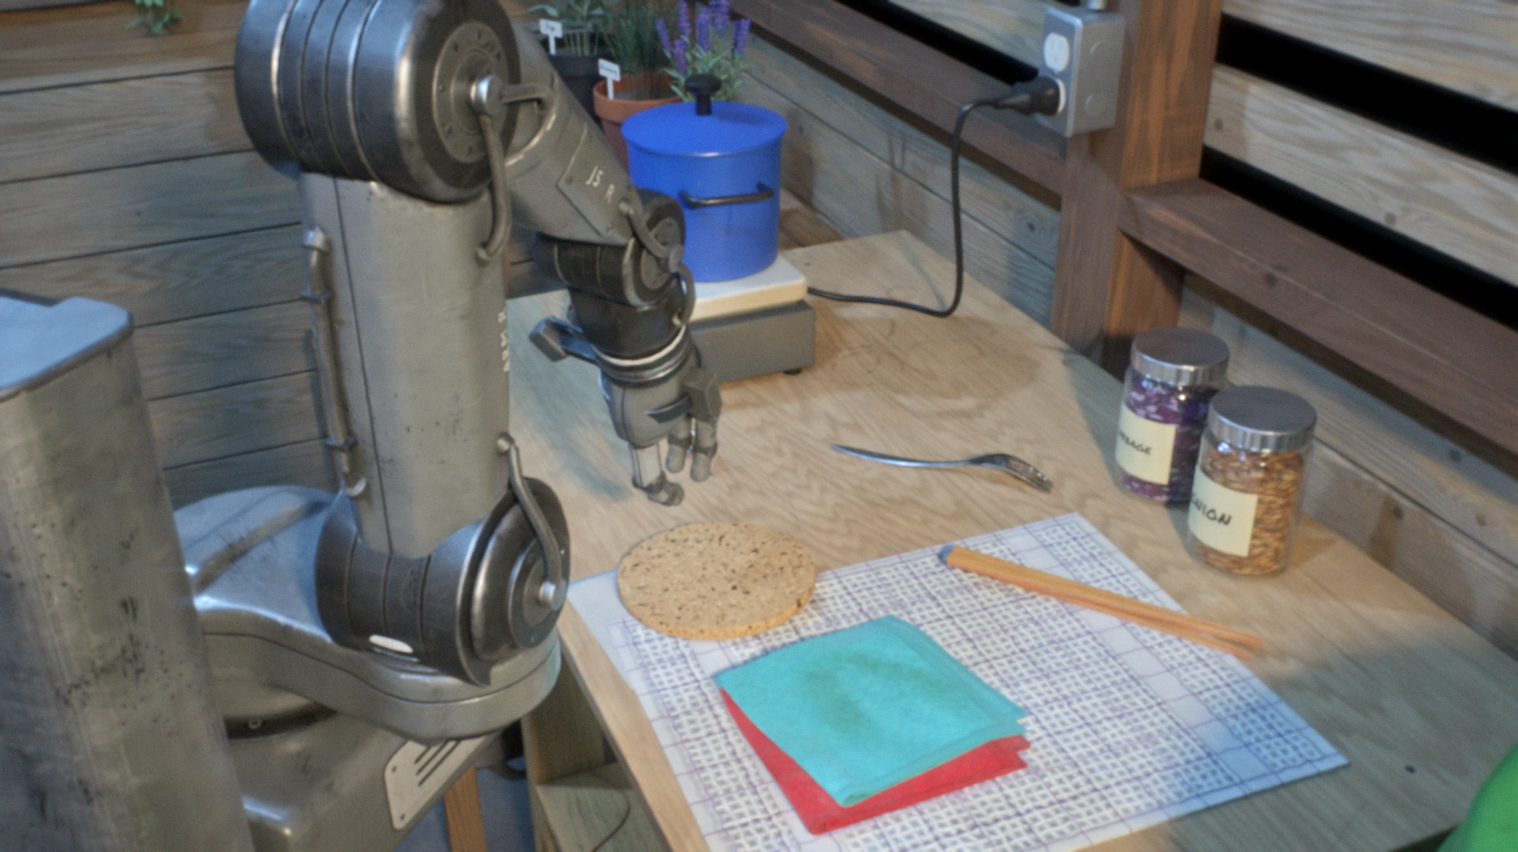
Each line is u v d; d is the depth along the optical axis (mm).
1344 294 1148
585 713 1757
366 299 613
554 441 1324
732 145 1320
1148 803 915
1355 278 1174
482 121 597
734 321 1372
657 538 1166
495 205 632
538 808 1783
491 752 2202
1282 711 989
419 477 652
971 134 1579
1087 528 1185
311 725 780
